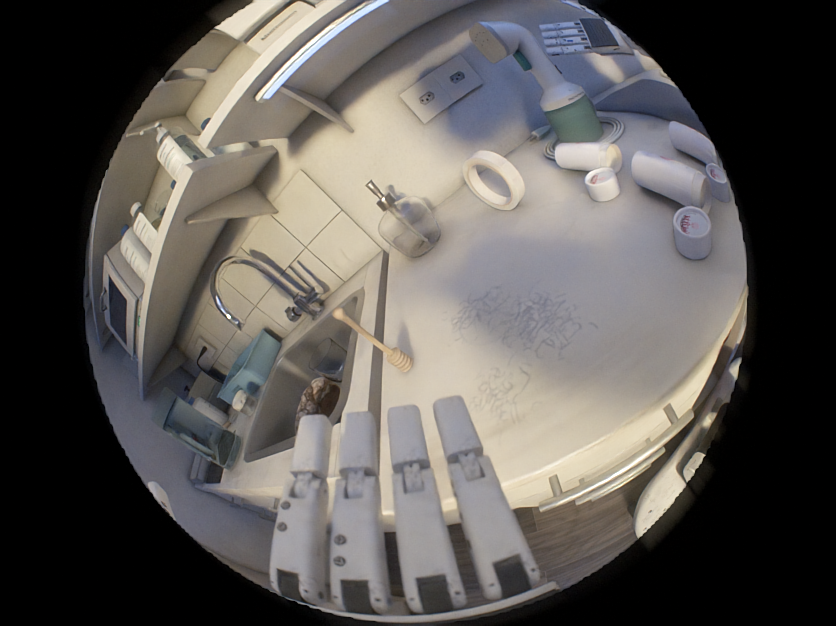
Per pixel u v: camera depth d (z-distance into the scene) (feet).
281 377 2.227
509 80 1.493
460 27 1.236
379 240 2.211
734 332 0.828
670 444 1.508
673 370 0.344
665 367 0.364
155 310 1.397
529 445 0.491
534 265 0.866
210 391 2.653
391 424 0.312
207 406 2.311
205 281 2.284
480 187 1.301
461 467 0.251
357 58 1.205
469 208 1.578
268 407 1.911
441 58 1.402
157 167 1.469
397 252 1.927
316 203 1.953
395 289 1.519
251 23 0.460
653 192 0.621
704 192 0.384
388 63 1.410
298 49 0.678
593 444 0.393
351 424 0.312
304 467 0.248
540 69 0.933
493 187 1.550
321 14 0.533
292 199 1.912
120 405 1.563
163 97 0.775
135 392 2.014
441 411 0.323
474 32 0.869
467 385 0.736
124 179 0.985
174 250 1.198
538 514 2.113
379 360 1.238
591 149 0.825
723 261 0.310
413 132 1.731
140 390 1.865
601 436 0.390
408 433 0.294
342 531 0.172
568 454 0.415
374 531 0.175
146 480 1.133
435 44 1.331
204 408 2.260
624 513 1.364
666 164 0.476
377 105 1.596
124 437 1.261
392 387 0.957
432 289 1.237
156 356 2.070
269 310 2.507
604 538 1.275
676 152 0.582
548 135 1.535
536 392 0.571
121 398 1.659
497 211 1.307
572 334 0.600
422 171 1.907
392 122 1.679
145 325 1.290
